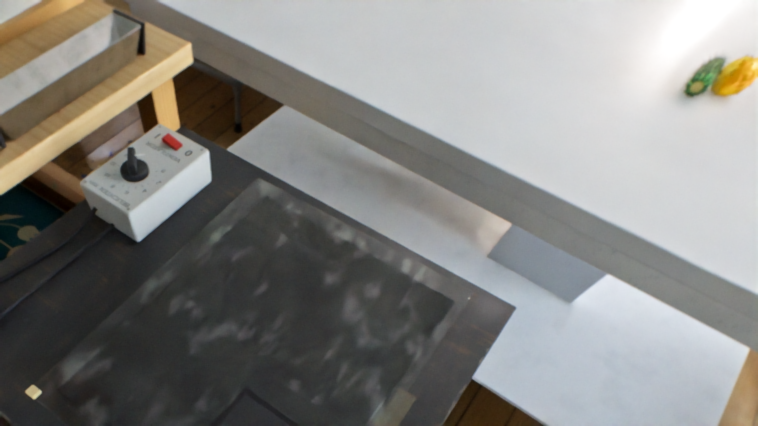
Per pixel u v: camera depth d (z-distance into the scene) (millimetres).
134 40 591
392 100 711
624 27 807
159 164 543
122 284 526
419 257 546
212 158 622
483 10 830
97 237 547
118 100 599
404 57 763
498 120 691
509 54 769
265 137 1498
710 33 800
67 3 670
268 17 816
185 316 474
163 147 557
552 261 1152
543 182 631
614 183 631
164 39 644
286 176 1417
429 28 803
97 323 502
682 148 664
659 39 791
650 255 596
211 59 871
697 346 1149
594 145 666
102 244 553
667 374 1113
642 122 690
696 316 621
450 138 672
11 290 521
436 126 684
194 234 561
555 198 624
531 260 1190
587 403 1078
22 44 636
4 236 862
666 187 628
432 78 737
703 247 580
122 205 513
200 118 1907
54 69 571
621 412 1068
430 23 810
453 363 482
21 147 541
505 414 1318
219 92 1986
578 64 757
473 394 1346
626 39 790
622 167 646
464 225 1329
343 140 1493
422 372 477
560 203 624
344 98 730
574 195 621
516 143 668
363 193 1385
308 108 802
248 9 828
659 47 780
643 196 620
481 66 753
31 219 881
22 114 527
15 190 916
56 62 569
